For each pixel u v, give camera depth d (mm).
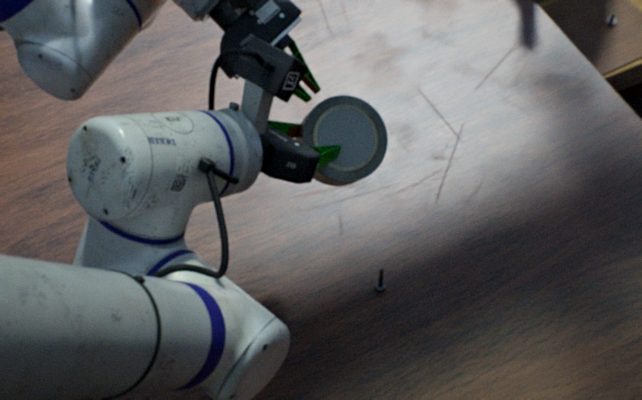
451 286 1192
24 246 1260
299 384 1118
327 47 1470
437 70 1428
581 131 1341
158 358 625
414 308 1175
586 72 1412
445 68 1430
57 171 1339
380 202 1279
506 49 1449
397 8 1518
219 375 739
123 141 736
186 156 785
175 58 1470
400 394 1104
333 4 1531
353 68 1439
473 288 1189
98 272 599
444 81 1413
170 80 1441
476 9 1508
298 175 935
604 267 1199
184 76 1444
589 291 1179
